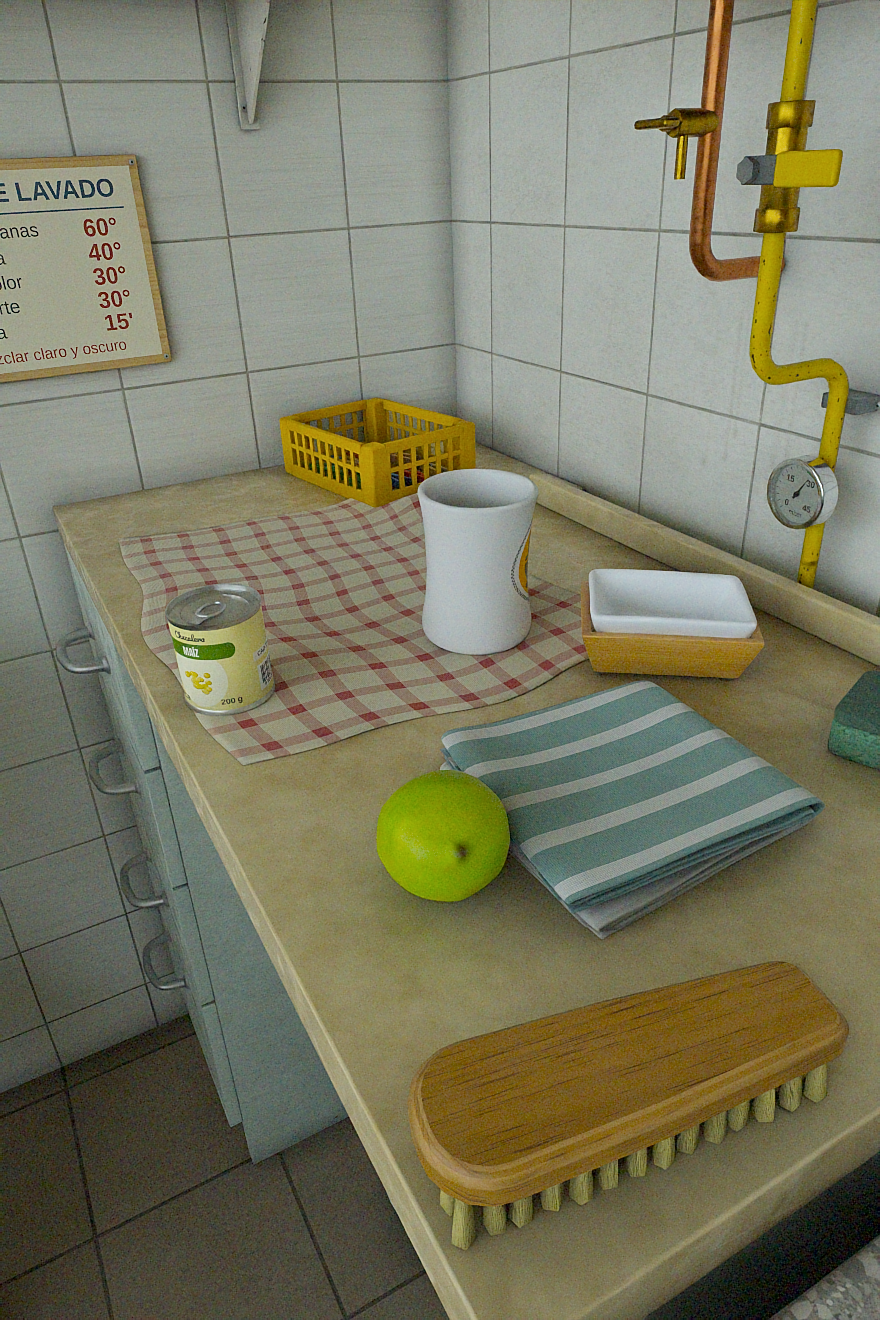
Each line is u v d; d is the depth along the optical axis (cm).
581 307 95.8
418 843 42.0
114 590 82.4
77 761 119.7
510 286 106.2
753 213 73.4
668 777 50.0
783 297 73.0
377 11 99.7
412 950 42.9
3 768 115.2
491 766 50.7
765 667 65.2
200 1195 121.2
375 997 40.6
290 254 106.0
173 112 94.4
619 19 80.6
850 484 72.1
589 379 97.8
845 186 65.8
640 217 84.7
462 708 61.7
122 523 98.5
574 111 88.8
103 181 93.1
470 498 69.7
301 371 112.4
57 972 132.1
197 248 100.9
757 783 48.7
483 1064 32.4
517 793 48.6
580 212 92.0
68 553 103.9
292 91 98.9
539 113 93.5
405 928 44.2
